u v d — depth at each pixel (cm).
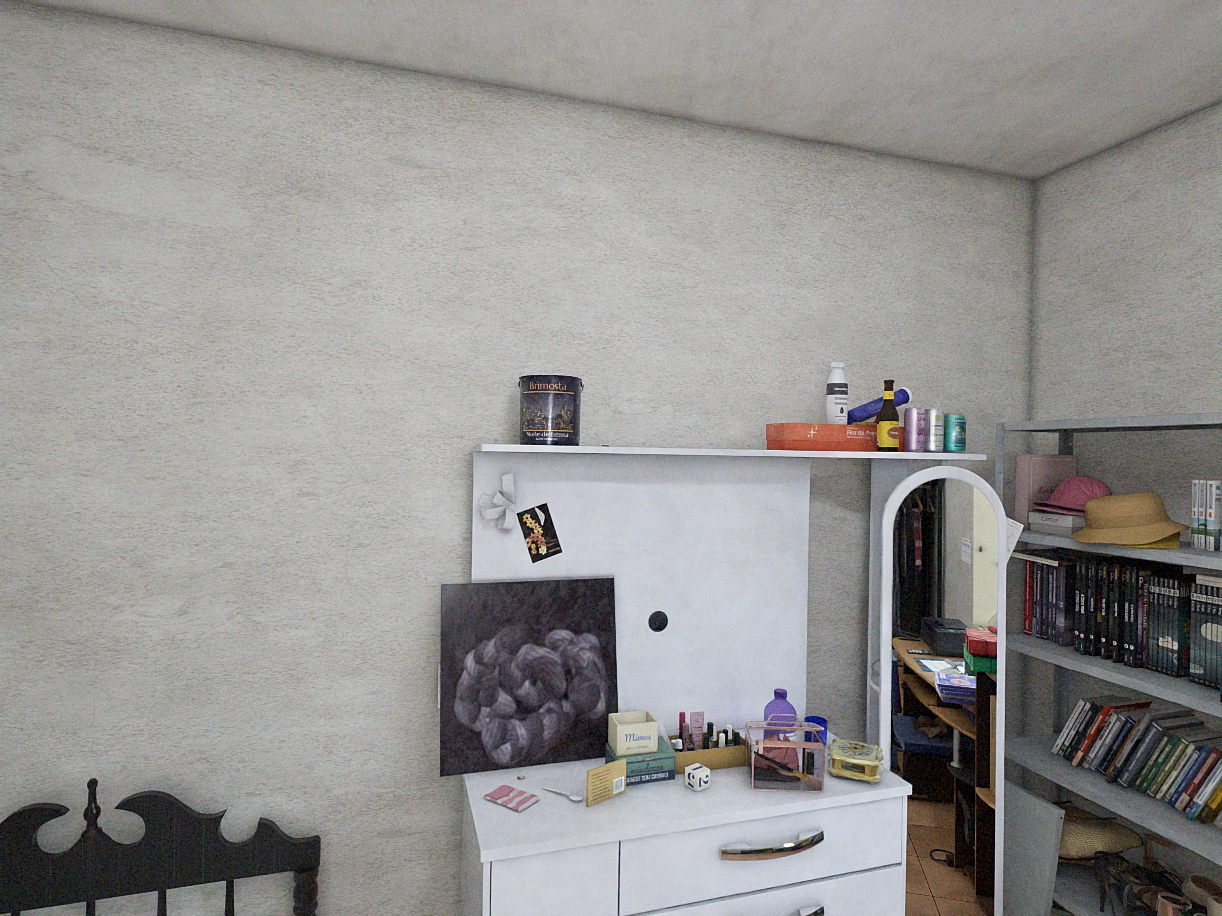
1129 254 217.2
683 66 180.7
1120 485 218.7
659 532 201.9
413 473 186.1
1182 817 177.7
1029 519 219.5
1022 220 248.4
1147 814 178.9
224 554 172.7
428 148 186.5
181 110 169.0
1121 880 183.9
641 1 155.1
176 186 168.8
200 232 170.5
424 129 186.2
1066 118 204.5
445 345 188.3
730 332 214.0
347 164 180.5
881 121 208.2
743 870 162.9
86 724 164.2
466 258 189.8
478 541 186.3
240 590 173.8
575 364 199.3
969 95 192.6
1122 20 158.8
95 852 159.7
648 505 200.8
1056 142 219.9
